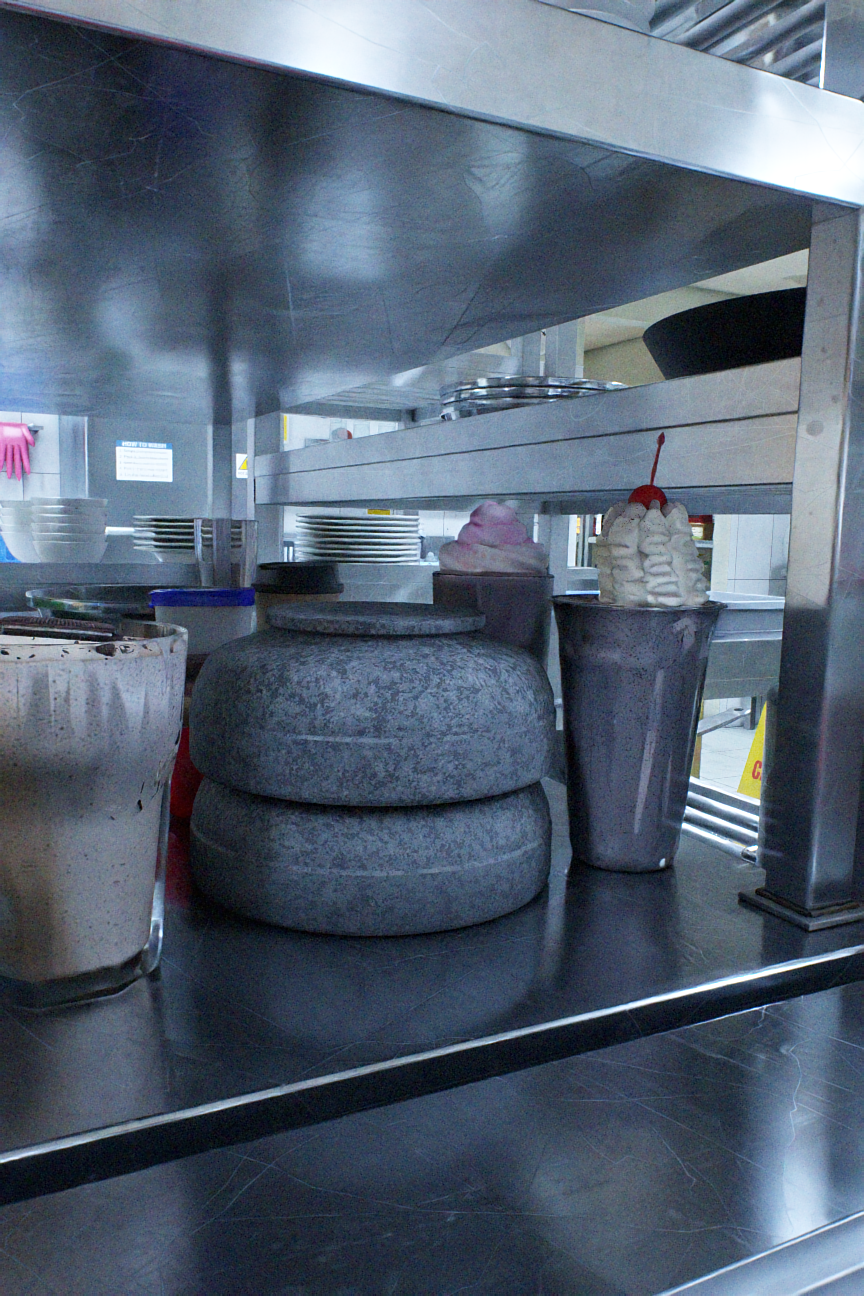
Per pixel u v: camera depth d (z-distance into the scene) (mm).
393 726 423
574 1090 321
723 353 722
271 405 1175
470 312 646
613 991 391
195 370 919
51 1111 303
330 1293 234
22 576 1388
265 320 687
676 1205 267
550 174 393
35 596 997
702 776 4225
